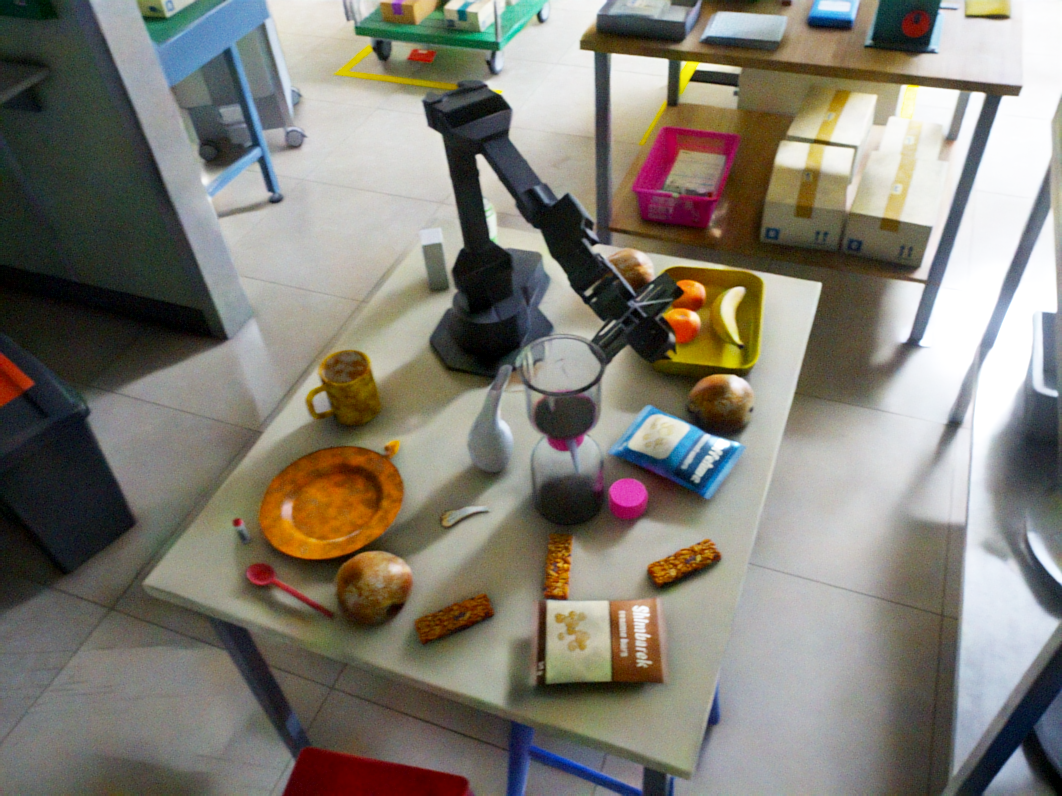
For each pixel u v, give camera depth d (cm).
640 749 102.1
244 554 124.9
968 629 162.4
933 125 283.7
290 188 336.5
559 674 106.4
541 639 110.2
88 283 281.7
